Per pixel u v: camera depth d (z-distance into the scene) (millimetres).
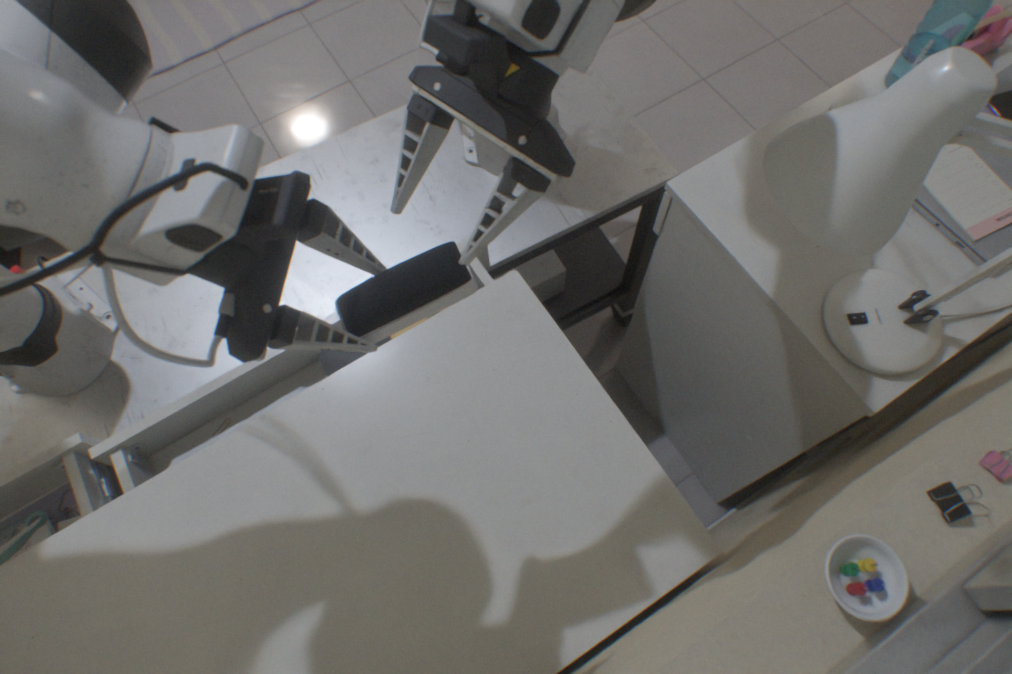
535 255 1106
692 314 1106
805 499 777
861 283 849
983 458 481
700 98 1997
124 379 990
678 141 1930
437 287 494
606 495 767
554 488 772
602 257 1519
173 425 875
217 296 1046
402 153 487
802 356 880
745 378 1056
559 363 838
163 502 779
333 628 715
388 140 1169
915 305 810
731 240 907
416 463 790
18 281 342
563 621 711
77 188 337
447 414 814
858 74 1029
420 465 789
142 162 354
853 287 847
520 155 450
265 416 820
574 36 405
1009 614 397
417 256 506
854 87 1018
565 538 748
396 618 717
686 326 1150
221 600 730
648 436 1561
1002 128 506
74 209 342
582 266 1510
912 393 1196
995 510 467
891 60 1040
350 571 740
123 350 1011
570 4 389
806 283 876
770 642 436
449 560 742
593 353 1655
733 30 2116
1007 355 758
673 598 731
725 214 925
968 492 473
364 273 1055
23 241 386
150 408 969
